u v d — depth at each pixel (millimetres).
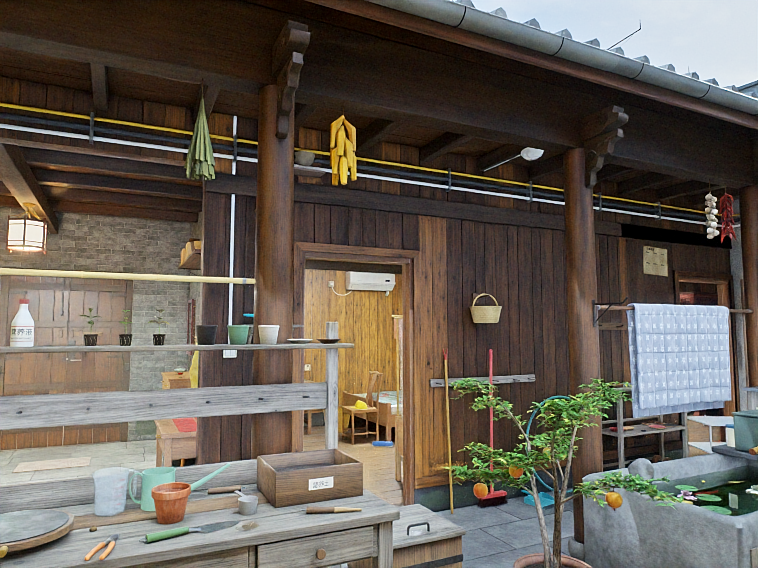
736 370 6141
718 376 3887
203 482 2046
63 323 6773
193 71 2380
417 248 4396
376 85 2765
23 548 1514
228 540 1676
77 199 5741
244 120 3840
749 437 3445
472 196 4685
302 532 1782
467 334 4549
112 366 6992
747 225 4253
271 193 2463
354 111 2821
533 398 4812
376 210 4258
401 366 8864
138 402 2106
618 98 3586
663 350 3640
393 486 4979
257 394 2314
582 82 3444
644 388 3528
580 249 3331
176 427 3838
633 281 5516
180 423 3994
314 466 2268
